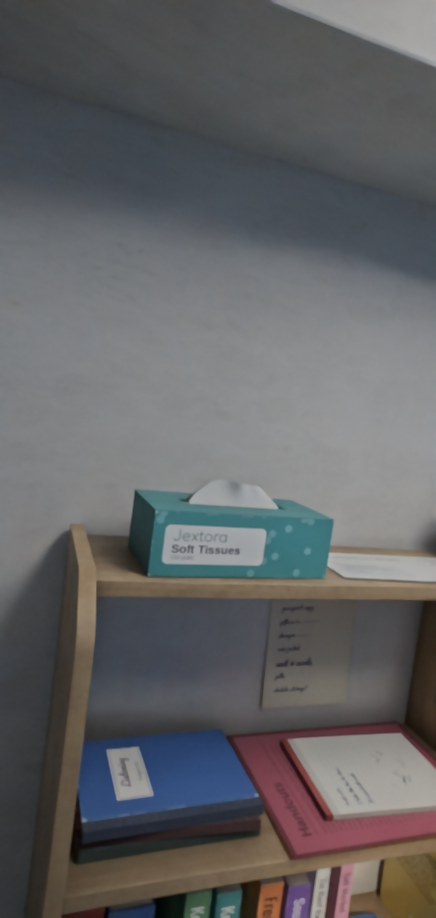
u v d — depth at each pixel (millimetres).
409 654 912
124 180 705
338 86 581
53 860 521
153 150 712
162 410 754
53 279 692
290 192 776
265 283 780
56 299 696
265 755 779
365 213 816
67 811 520
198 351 760
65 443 719
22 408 697
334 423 838
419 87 566
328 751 795
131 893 555
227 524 611
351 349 834
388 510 886
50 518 723
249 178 756
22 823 756
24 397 697
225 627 801
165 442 760
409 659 913
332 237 804
